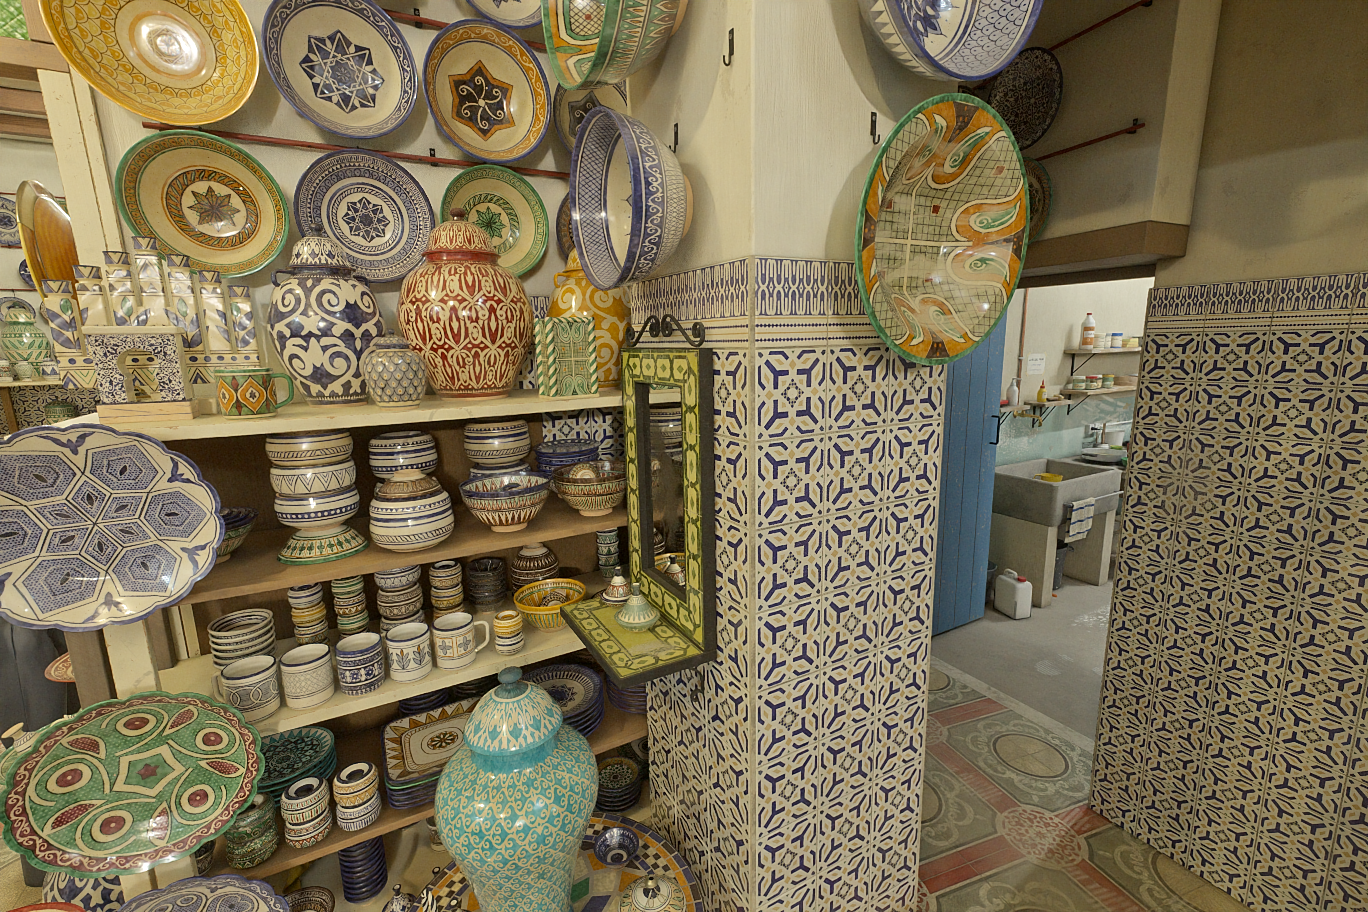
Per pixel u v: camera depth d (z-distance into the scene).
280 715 1.145
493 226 1.515
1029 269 2.123
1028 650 3.453
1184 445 1.914
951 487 3.475
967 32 0.995
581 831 1.014
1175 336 1.903
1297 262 1.656
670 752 1.415
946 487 3.453
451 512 1.277
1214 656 1.911
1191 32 1.682
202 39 1.200
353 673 1.185
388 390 1.138
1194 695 1.970
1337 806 1.708
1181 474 1.930
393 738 1.412
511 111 1.487
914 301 1.059
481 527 1.381
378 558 1.195
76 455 0.894
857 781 1.246
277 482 1.149
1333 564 1.656
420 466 1.386
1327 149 1.586
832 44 0.945
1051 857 2.101
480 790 0.964
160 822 1.026
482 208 1.491
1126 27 1.762
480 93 1.451
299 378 1.202
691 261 1.096
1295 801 1.785
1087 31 1.842
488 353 1.276
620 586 1.330
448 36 1.322
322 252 1.193
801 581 1.082
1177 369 1.908
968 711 2.911
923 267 1.076
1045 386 4.505
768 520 1.023
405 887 1.405
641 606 1.220
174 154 1.169
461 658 1.282
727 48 0.932
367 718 1.565
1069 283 2.507
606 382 1.496
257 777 1.059
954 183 1.026
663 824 1.501
